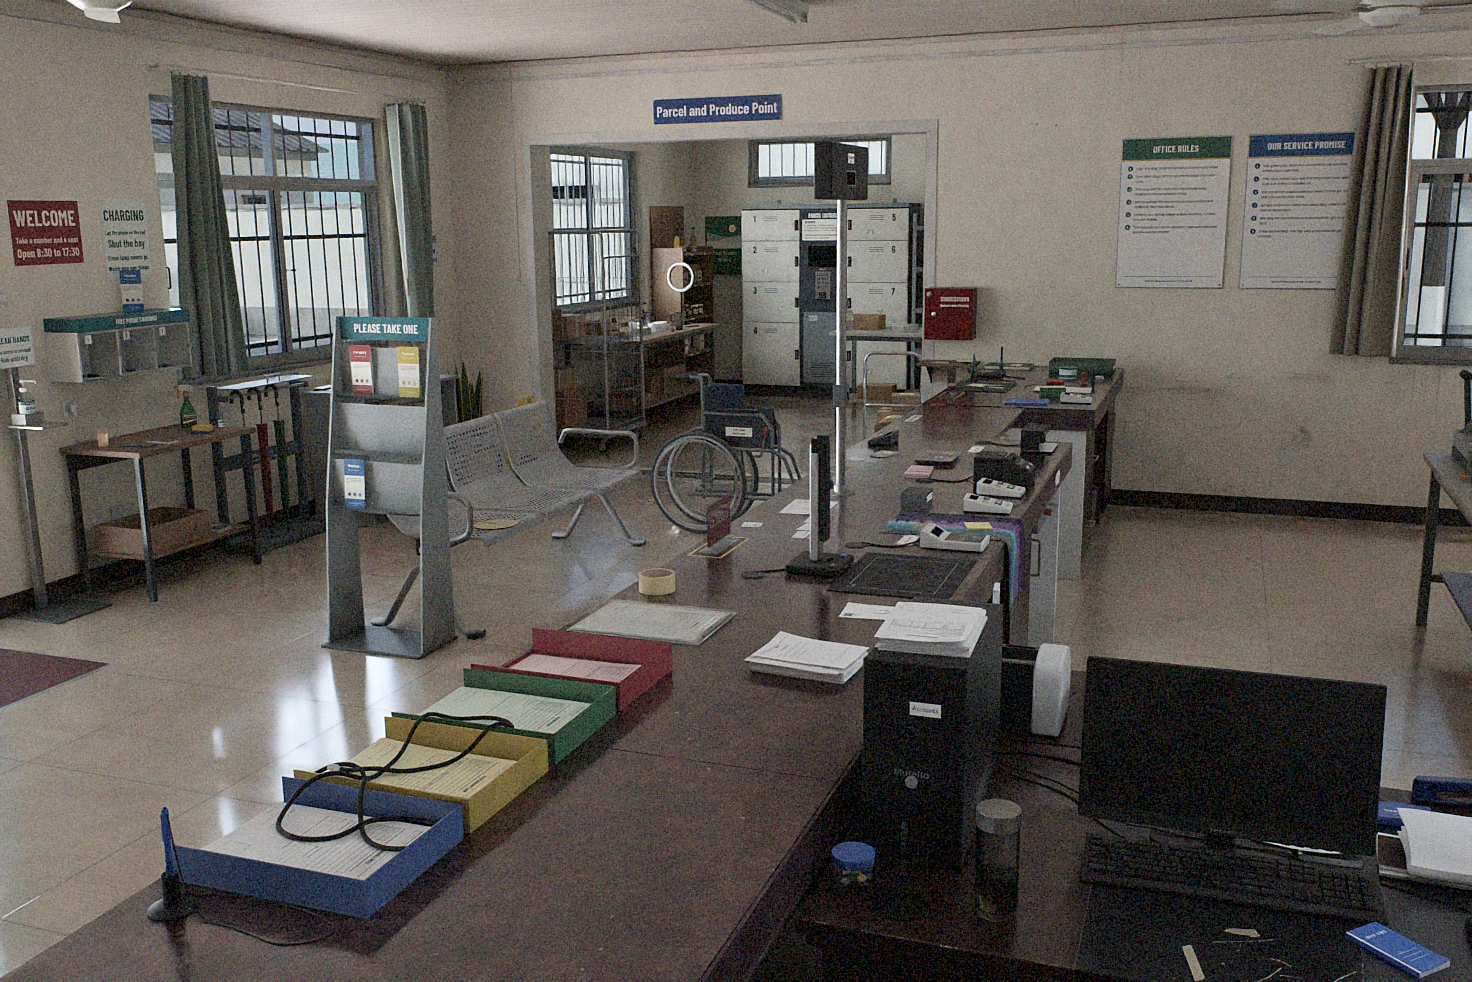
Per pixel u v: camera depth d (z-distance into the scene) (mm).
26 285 6105
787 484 8907
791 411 12218
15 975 1665
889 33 7854
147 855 3792
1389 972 1826
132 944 1734
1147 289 7848
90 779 4316
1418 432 7487
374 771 2224
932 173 8151
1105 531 7488
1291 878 2048
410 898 1842
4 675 5309
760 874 1897
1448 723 4642
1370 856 2154
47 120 6157
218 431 6746
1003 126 7953
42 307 6195
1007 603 4290
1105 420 7542
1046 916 1983
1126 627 5757
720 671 2745
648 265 12628
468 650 5560
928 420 6060
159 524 6779
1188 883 2042
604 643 2804
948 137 8080
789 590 3332
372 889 1795
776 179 13355
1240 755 2104
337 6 6613
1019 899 2033
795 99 8367
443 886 1874
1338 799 2057
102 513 6605
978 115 7991
